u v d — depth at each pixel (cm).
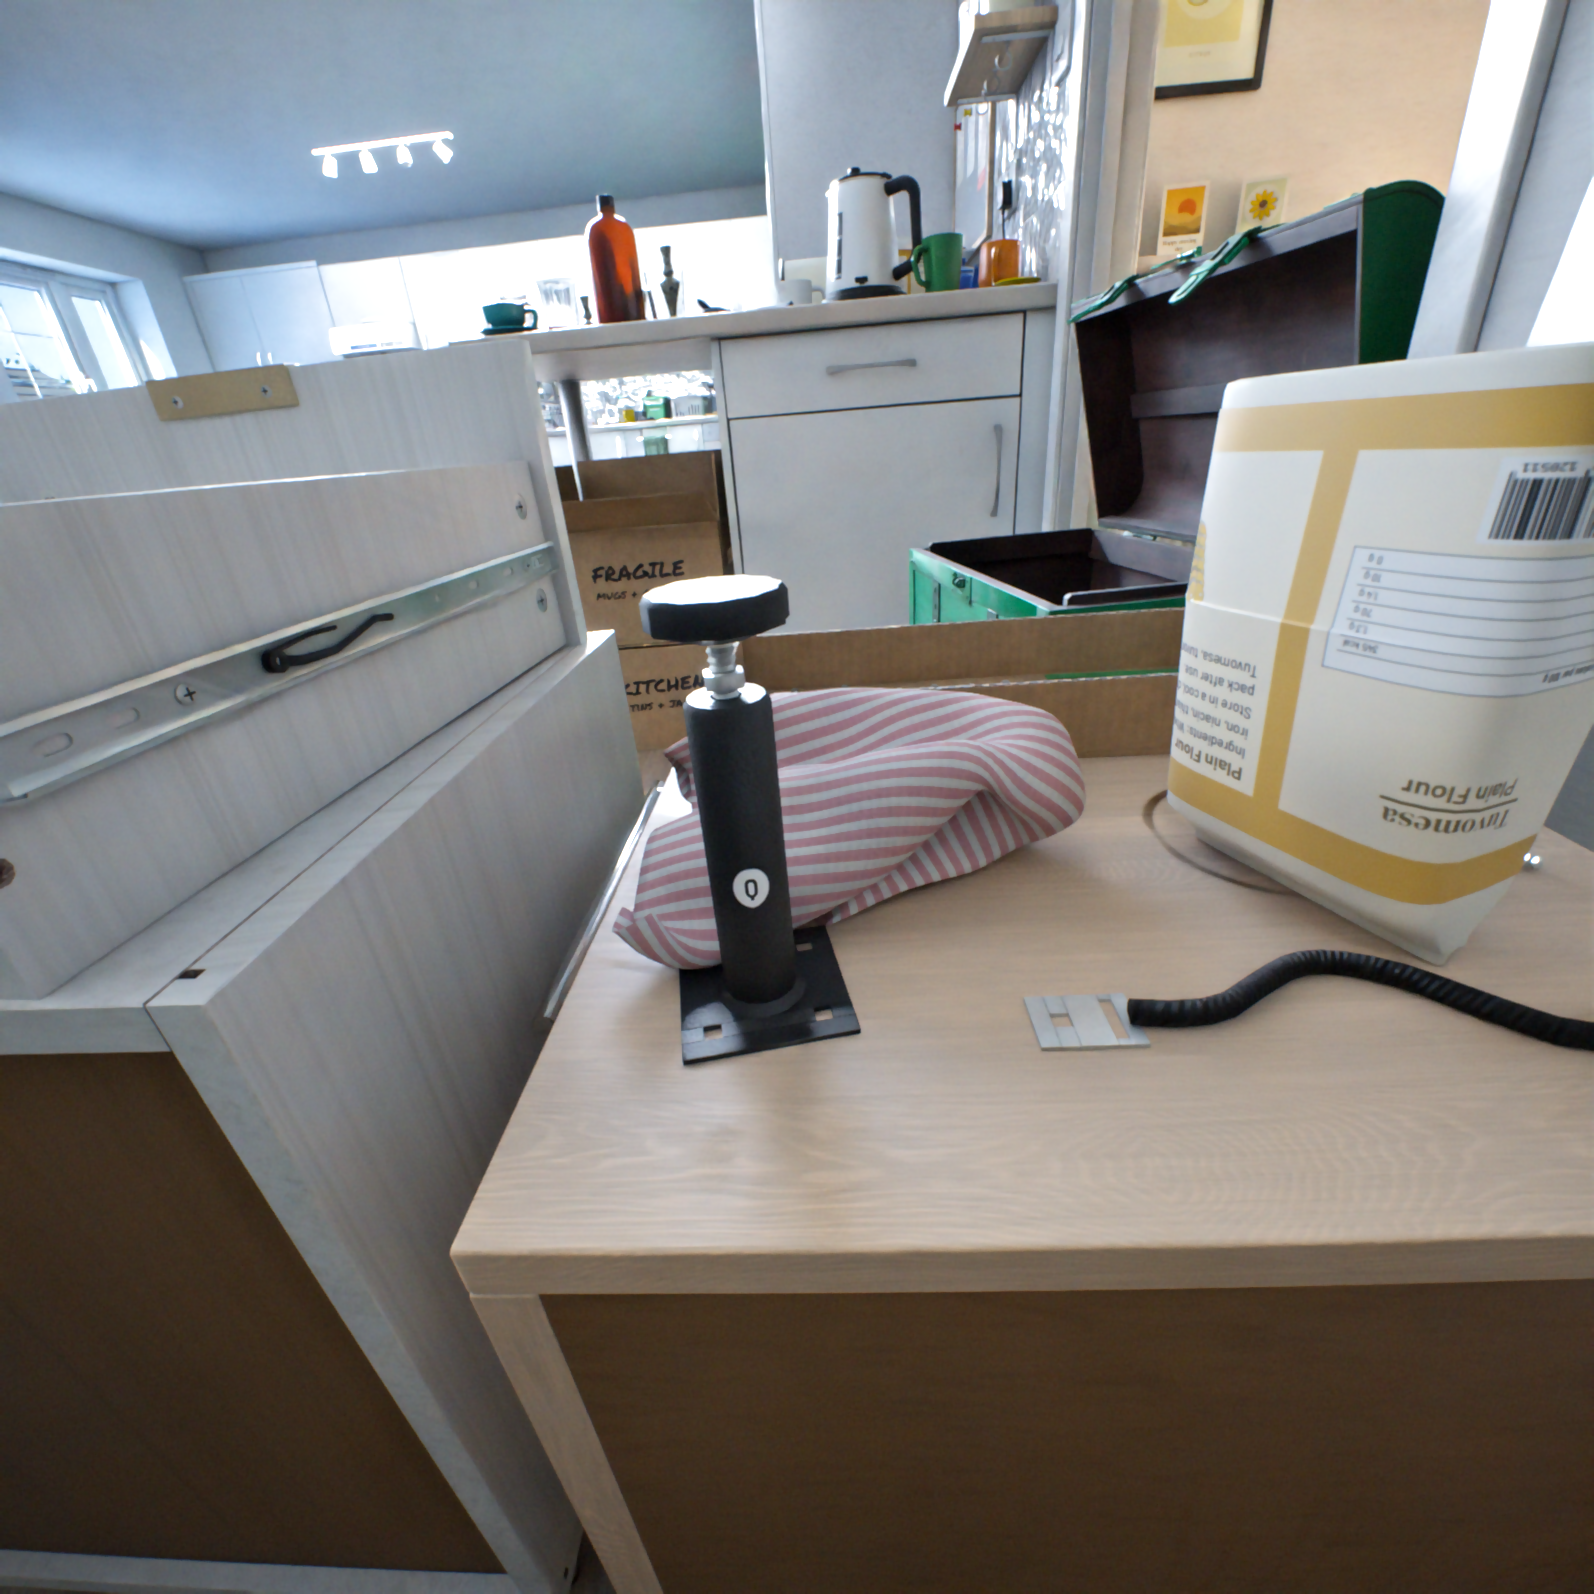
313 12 282.2
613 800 50.7
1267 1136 18.3
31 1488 34.0
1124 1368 18.6
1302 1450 20.3
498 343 41.6
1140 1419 19.8
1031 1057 21.2
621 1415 20.6
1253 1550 23.4
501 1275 17.5
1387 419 18.3
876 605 164.5
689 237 507.7
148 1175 22.4
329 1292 23.1
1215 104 168.9
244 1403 29.0
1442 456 17.4
